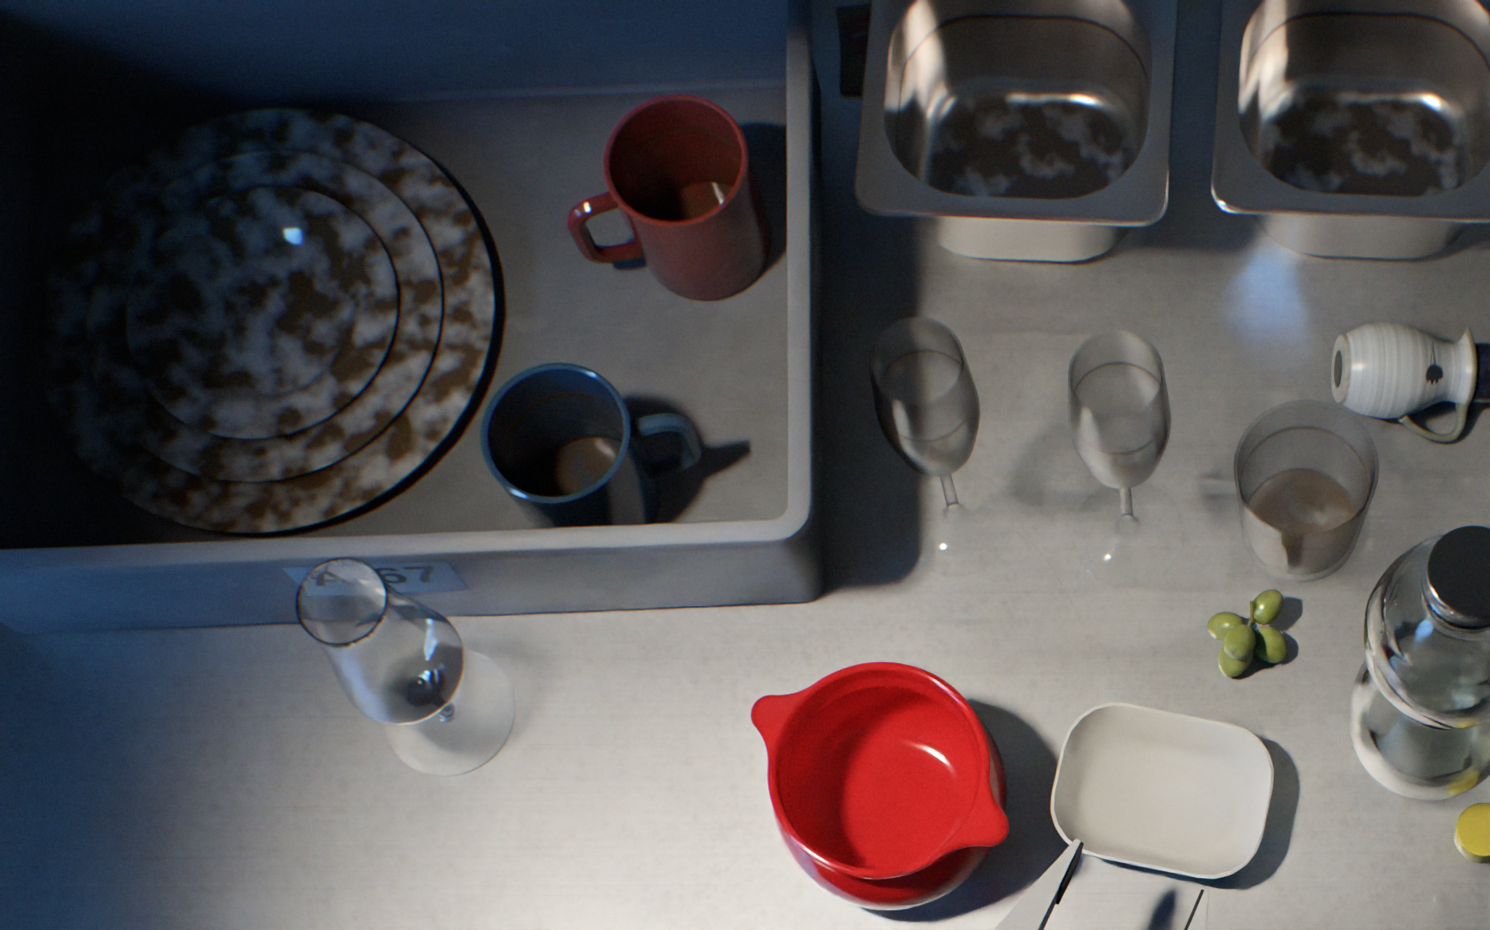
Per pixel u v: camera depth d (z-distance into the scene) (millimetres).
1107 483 1462
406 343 1462
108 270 1473
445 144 1510
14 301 1470
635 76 1507
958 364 1479
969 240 1455
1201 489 1461
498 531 1321
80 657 1446
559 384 1392
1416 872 1409
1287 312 1484
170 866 1418
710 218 1394
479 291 1471
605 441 1460
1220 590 1447
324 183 1485
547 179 1504
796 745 1393
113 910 1413
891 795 1413
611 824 1421
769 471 1462
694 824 1420
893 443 1469
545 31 1459
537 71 1498
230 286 1478
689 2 1437
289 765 1430
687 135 1444
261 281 1478
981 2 1445
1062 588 1448
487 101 1516
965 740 1409
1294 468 1463
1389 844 1413
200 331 1472
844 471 1466
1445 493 1458
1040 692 1435
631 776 1427
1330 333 1481
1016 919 1268
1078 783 1415
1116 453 1466
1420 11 1448
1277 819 1417
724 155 1458
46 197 1505
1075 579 1449
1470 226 1495
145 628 1449
